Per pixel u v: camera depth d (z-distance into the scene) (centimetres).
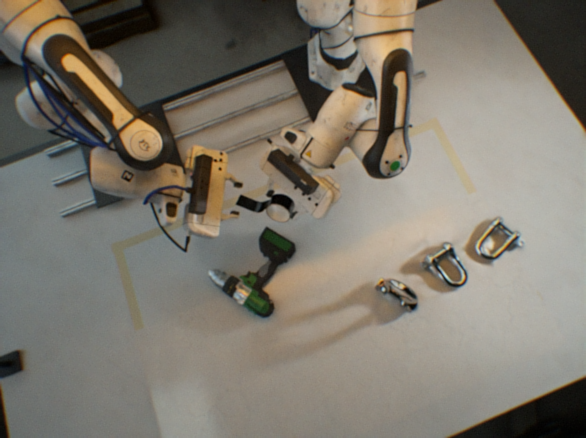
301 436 108.2
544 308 113.9
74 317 120.9
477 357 111.3
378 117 78.7
